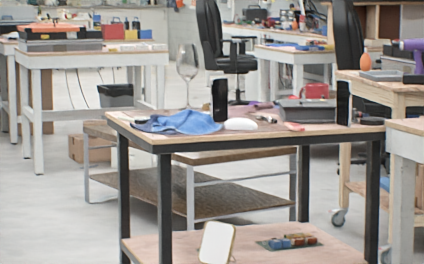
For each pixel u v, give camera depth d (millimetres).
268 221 4948
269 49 6808
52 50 6137
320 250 3119
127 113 3184
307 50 6455
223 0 12805
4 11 7986
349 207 5252
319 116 2935
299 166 3461
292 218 4713
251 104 3352
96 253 4370
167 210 2740
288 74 10605
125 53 6207
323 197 5501
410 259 2925
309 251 3108
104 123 6635
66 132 7963
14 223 4926
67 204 5348
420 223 4138
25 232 4746
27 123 6710
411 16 7151
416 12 7159
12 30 7980
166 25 15650
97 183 5912
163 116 2912
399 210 2893
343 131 2852
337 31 5799
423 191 4160
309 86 3172
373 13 6919
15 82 7715
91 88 11345
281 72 9678
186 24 14674
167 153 2689
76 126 8299
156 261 3002
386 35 7108
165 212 2739
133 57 6233
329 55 6497
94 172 6259
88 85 11686
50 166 6472
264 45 6999
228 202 4674
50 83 7818
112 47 6587
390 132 2868
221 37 9206
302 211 3473
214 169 6346
